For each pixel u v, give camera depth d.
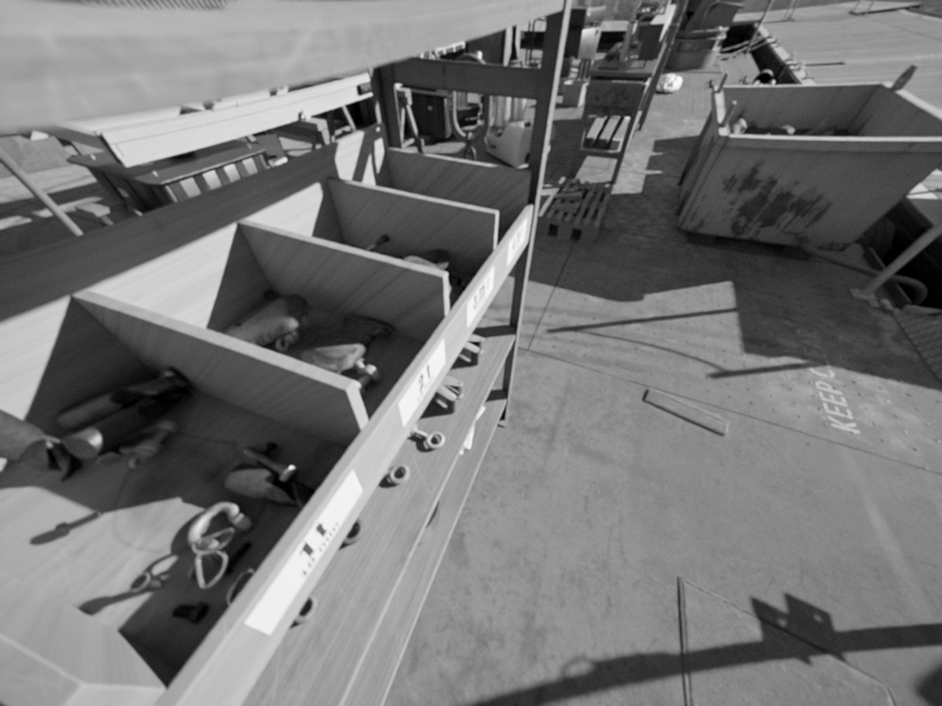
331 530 0.389
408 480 0.814
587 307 2.092
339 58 0.231
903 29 8.670
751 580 1.159
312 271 0.621
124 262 0.500
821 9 12.697
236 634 0.302
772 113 2.874
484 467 1.380
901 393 1.685
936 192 3.104
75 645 0.276
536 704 0.961
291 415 0.471
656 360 1.795
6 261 0.424
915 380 1.740
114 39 0.144
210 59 0.170
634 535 1.227
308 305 0.695
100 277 0.484
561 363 1.772
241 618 0.301
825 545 1.240
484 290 0.673
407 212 0.734
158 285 0.540
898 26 9.005
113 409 0.491
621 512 1.276
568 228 2.597
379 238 0.811
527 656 1.017
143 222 0.506
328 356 0.548
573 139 4.396
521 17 0.480
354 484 0.406
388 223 0.773
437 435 0.882
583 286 2.242
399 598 0.964
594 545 1.201
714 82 6.274
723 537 1.236
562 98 5.886
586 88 5.916
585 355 1.810
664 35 3.165
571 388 1.661
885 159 1.968
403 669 0.998
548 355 1.809
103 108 0.144
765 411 1.594
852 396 1.665
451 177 0.887
